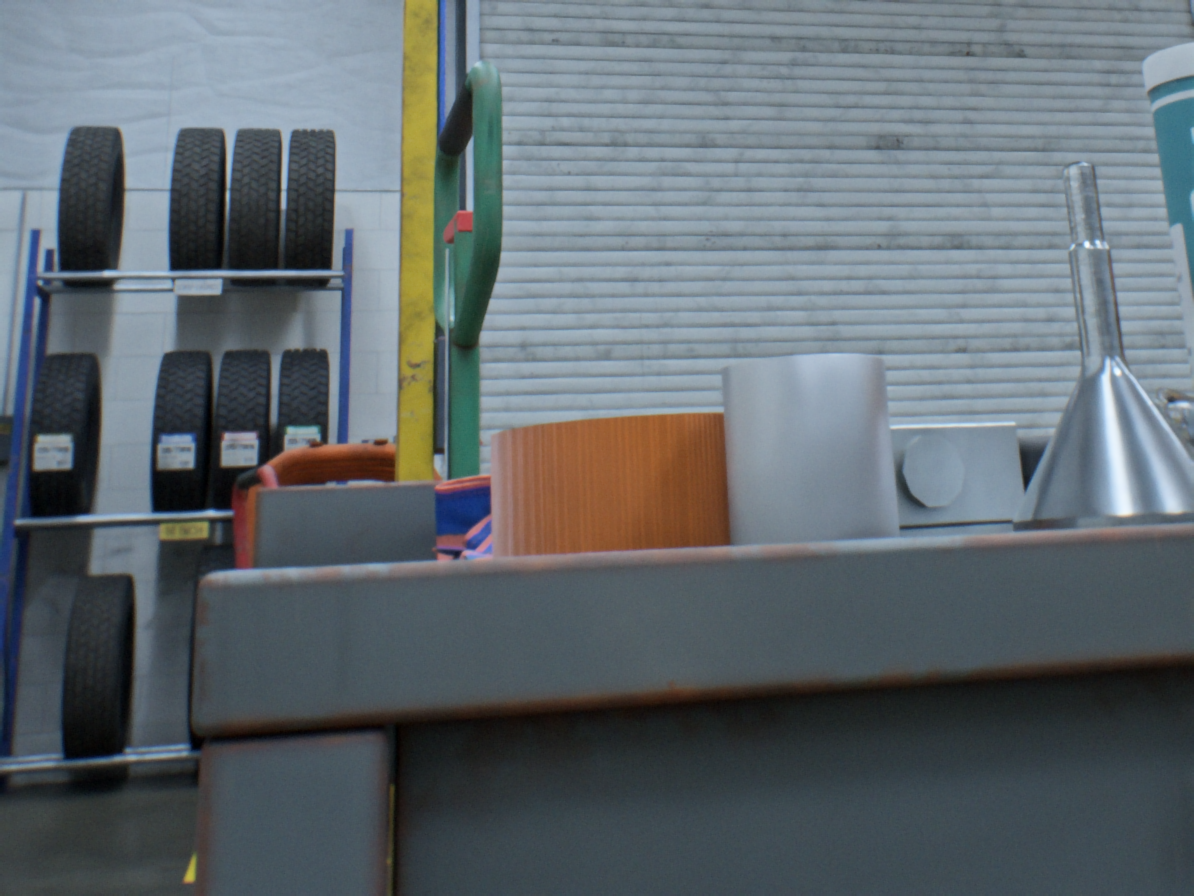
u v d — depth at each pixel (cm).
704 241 837.2
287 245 721.3
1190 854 35.5
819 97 881.0
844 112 881.6
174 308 769.6
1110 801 35.5
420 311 446.8
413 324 445.1
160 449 671.3
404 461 432.2
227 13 839.4
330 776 30.8
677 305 822.1
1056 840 34.9
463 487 72.4
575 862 32.5
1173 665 35.6
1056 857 34.8
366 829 30.6
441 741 32.7
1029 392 851.6
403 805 32.2
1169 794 35.9
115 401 749.3
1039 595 35.1
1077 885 34.7
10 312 751.6
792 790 34.0
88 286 720.2
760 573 33.8
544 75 847.5
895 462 48.5
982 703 35.6
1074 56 928.9
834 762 34.4
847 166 871.0
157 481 672.2
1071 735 35.8
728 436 41.6
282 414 688.0
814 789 34.1
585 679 32.3
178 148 720.4
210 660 30.8
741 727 34.2
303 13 848.7
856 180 869.5
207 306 773.5
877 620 34.1
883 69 896.5
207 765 30.4
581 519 43.1
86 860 481.4
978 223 878.2
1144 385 868.8
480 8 851.6
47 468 660.4
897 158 879.7
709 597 33.4
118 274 707.4
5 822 574.4
